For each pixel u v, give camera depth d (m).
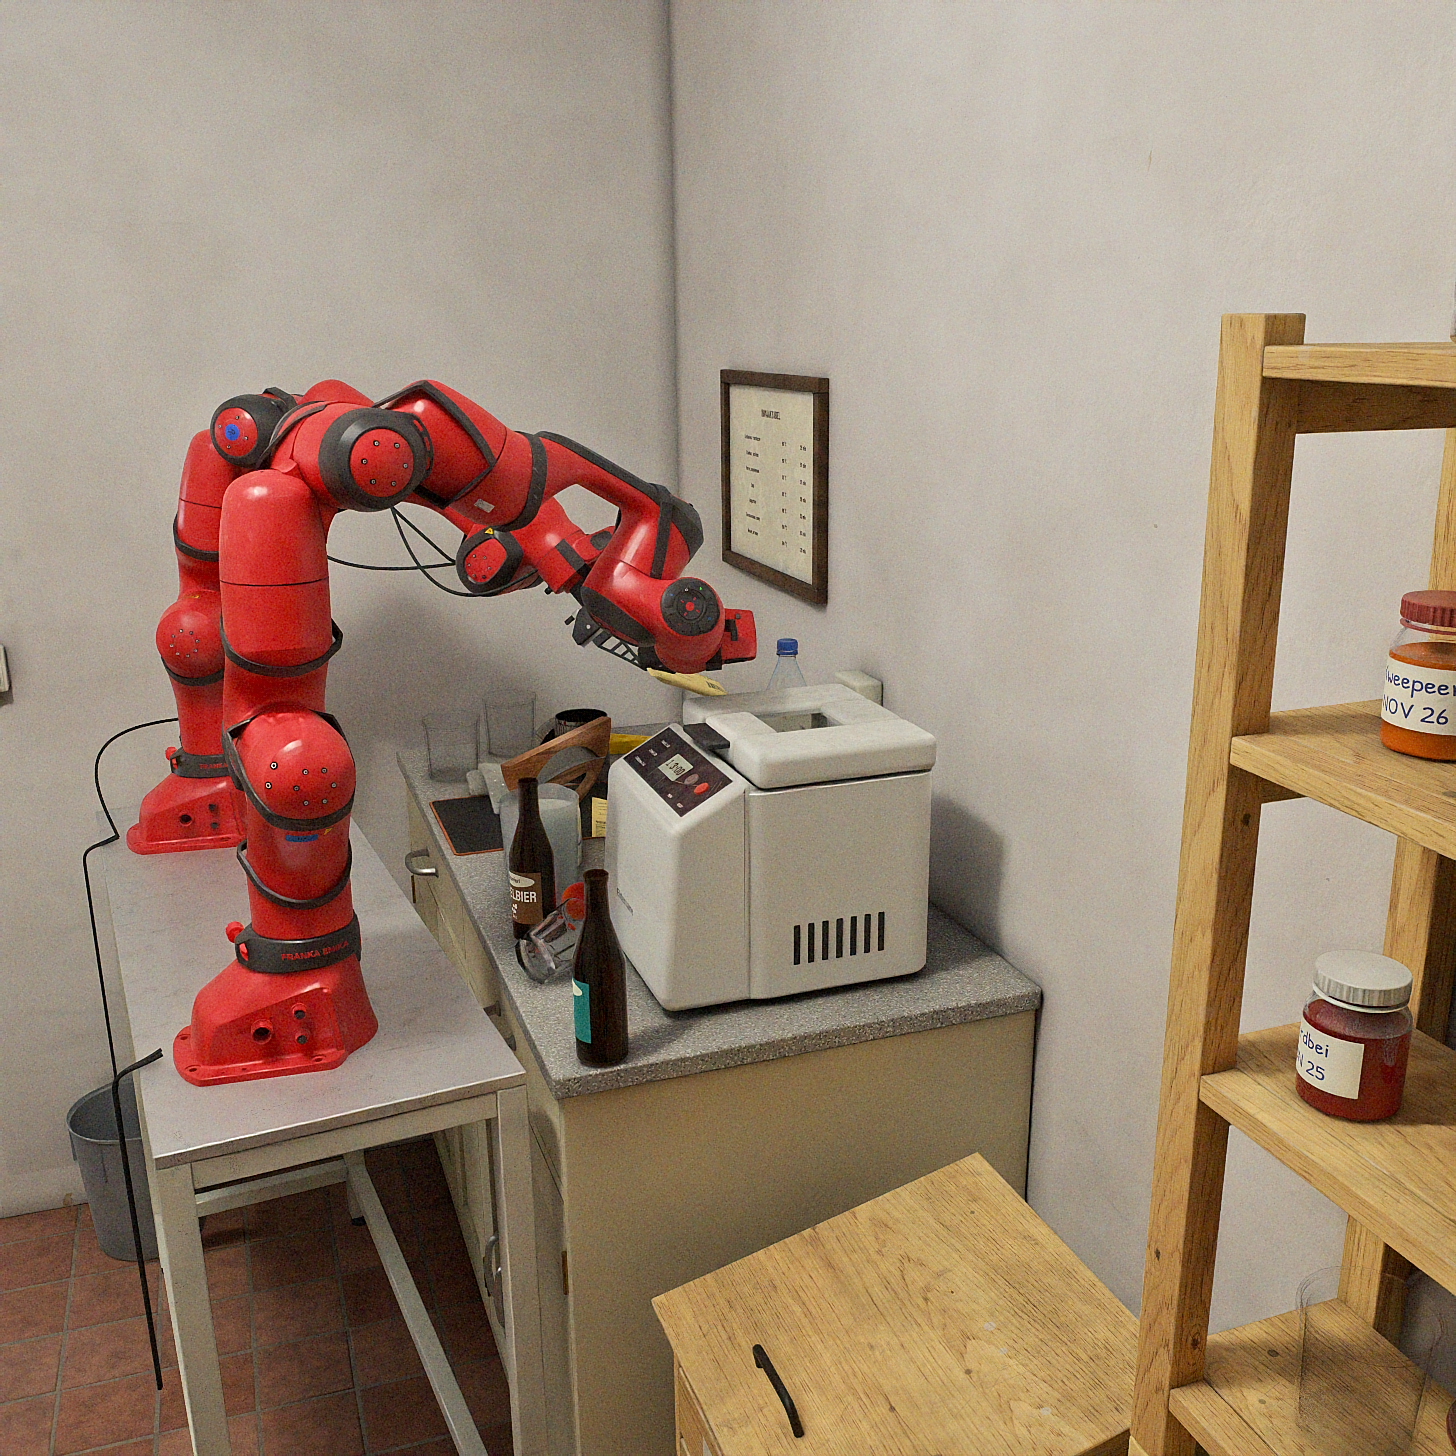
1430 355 0.790
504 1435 2.242
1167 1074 1.094
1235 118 1.262
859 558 2.106
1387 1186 0.917
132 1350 2.433
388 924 1.942
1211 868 1.019
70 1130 2.606
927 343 1.843
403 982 1.771
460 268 2.638
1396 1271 1.191
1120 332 1.455
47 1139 2.787
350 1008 1.600
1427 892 1.098
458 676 2.832
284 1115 1.475
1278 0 1.196
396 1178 2.926
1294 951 1.303
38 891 2.664
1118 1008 1.584
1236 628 0.967
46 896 2.671
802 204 2.167
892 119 1.868
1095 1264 1.682
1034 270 1.591
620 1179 1.611
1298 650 1.259
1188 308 1.351
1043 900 1.713
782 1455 1.316
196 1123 1.461
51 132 2.362
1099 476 1.516
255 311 2.539
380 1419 2.277
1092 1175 1.669
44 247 2.402
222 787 2.233
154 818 2.214
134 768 2.667
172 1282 1.442
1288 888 1.303
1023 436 1.649
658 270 2.762
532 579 2.131
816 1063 1.660
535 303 2.700
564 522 2.034
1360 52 1.119
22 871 2.646
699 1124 1.627
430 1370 2.192
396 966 1.815
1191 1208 1.090
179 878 2.109
